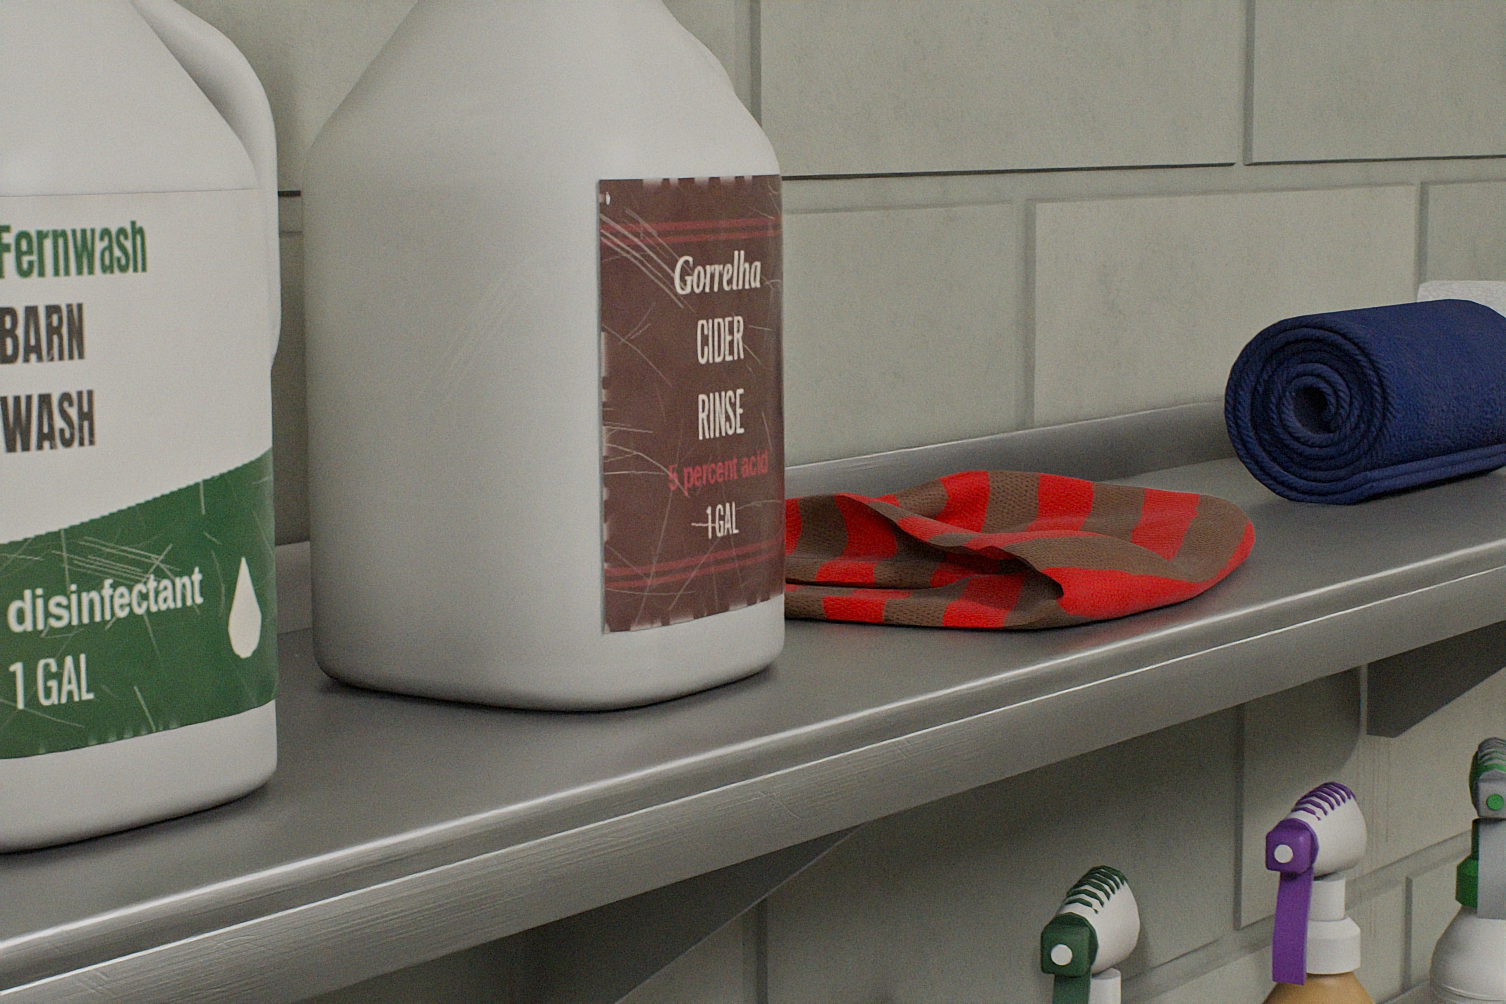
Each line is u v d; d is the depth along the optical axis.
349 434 0.868
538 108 0.831
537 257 0.826
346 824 0.716
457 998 1.077
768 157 0.884
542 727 0.830
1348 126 1.567
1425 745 1.695
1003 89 1.309
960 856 1.327
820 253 1.214
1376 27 1.583
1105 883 1.158
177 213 0.699
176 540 0.706
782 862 1.014
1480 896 1.412
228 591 0.721
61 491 0.678
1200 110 1.445
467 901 0.727
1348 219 1.575
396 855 0.706
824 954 1.251
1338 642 1.081
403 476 0.857
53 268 0.672
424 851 0.714
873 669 0.914
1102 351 1.390
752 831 0.814
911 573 1.039
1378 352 1.277
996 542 0.998
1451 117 1.662
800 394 1.211
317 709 0.857
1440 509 1.278
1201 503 1.134
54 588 0.680
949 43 1.274
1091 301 1.379
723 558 0.870
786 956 1.230
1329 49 1.544
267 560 0.738
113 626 0.692
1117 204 1.391
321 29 0.989
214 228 0.709
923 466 1.271
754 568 0.885
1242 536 1.112
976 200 1.306
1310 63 1.529
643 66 0.851
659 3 0.881
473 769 0.776
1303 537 1.195
